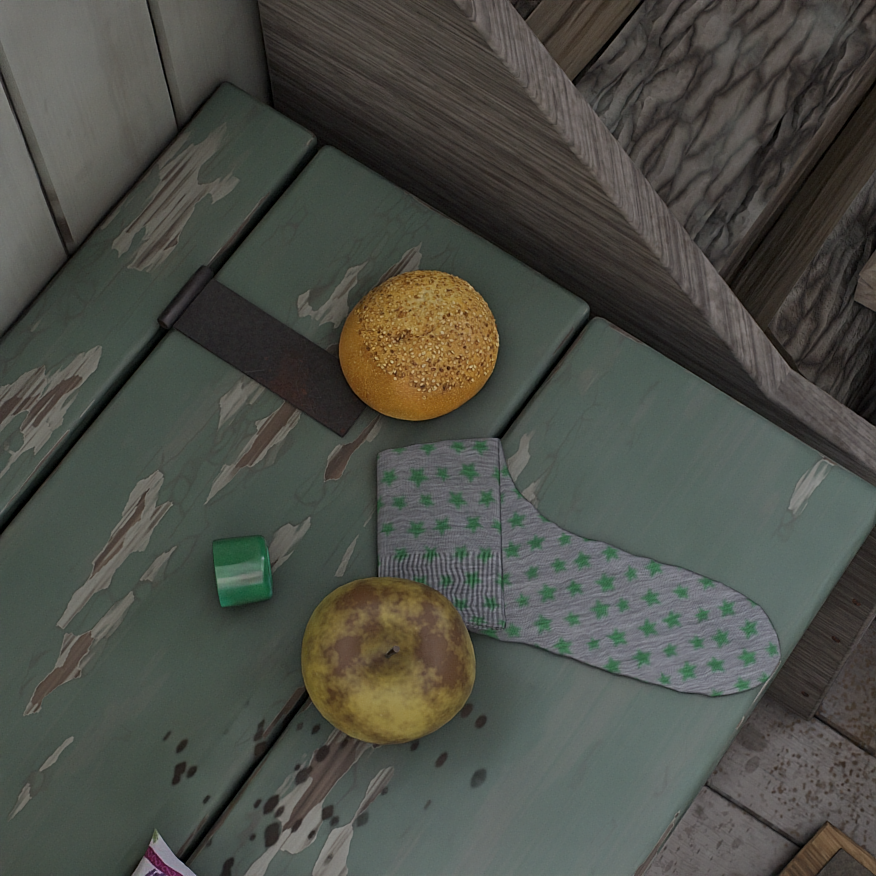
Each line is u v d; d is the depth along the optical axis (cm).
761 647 91.8
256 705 90.2
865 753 137.8
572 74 110.7
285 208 99.2
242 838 88.1
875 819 136.3
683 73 108.3
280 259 98.2
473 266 98.4
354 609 85.0
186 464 94.2
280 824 88.4
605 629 91.9
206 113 101.0
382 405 93.8
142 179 99.6
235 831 88.2
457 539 92.8
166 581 92.2
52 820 88.0
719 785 136.8
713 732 90.6
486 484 93.7
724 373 102.4
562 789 89.4
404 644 85.6
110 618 91.4
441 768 89.5
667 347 103.9
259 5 99.7
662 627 92.0
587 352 97.0
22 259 94.5
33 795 88.4
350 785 89.1
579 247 100.6
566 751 90.0
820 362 109.3
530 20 118.2
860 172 114.0
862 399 115.9
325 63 100.6
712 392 96.5
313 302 97.4
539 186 97.8
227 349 96.2
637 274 99.2
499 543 93.0
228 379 95.8
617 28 110.8
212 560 92.6
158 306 97.1
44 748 89.2
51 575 92.1
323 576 92.5
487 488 93.7
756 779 137.0
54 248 96.7
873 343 112.6
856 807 136.5
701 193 108.5
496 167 98.8
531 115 92.6
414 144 102.1
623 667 91.3
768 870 134.8
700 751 90.2
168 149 100.2
